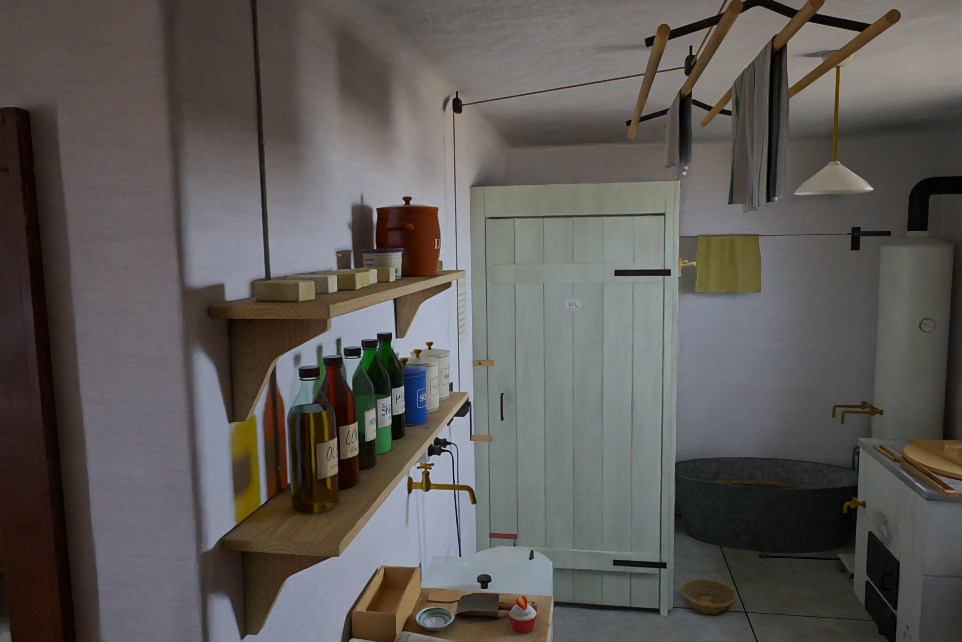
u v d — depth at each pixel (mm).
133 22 1010
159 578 1112
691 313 4462
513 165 4533
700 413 4526
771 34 2026
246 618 1209
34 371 1071
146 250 1049
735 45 2138
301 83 1438
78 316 1080
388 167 2032
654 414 3279
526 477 3414
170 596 1112
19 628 1138
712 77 2572
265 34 1283
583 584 3431
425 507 2476
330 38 1592
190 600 1107
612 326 3262
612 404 3305
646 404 3279
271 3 1306
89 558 1128
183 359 1062
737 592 3598
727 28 1193
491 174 3964
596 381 3304
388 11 1764
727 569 3842
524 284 3305
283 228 1358
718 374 4479
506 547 2736
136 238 1049
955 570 2791
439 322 2685
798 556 3958
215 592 1122
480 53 2183
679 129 1833
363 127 1816
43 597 1124
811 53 2249
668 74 2512
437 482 2659
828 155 4226
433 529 2597
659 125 3687
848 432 4393
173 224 1038
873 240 4241
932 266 3826
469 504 3318
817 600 3504
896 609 3043
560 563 3416
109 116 1033
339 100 1648
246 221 1216
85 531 1124
